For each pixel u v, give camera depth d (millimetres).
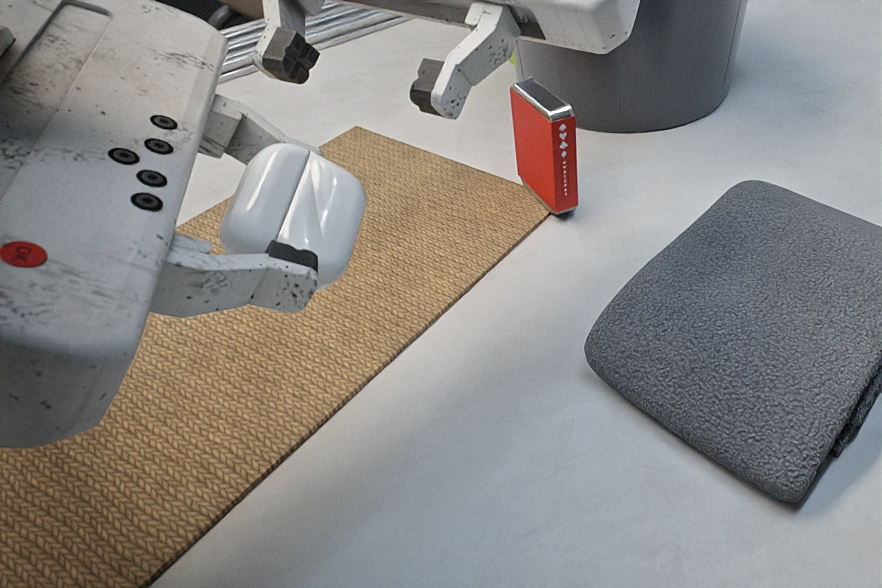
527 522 390
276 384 456
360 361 471
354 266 545
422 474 412
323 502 398
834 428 396
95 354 178
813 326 440
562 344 491
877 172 668
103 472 407
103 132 235
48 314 175
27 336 169
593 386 463
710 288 466
